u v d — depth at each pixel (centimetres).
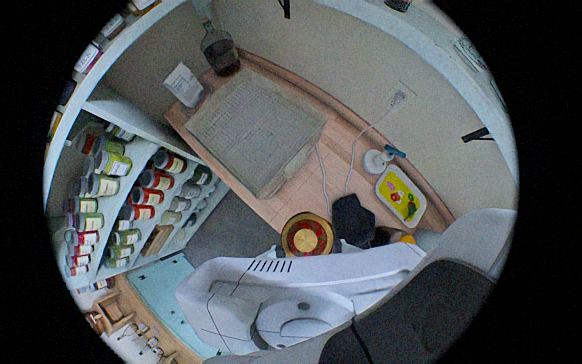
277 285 8.9
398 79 28.9
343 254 11.2
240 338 5.8
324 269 9.7
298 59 48.3
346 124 58.5
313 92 58.7
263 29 42.5
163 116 67.5
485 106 8.3
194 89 57.7
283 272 10.2
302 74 54.9
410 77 25.7
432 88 23.0
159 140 45.4
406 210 51.9
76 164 35.2
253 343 5.9
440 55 9.3
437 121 28.2
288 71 57.2
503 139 7.9
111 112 25.2
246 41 54.4
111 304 55.0
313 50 40.1
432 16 10.8
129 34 15.1
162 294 81.4
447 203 44.1
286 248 15.8
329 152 57.5
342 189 55.3
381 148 55.9
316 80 52.9
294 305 6.0
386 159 44.3
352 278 8.1
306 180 56.7
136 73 39.5
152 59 40.8
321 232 14.5
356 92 44.3
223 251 140.7
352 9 12.0
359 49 29.6
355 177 55.6
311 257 11.8
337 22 26.0
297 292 6.3
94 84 15.9
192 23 40.8
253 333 6.3
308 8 26.2
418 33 9.2
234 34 53.3
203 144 38.4
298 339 5.9
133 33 15.6
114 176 43.9
